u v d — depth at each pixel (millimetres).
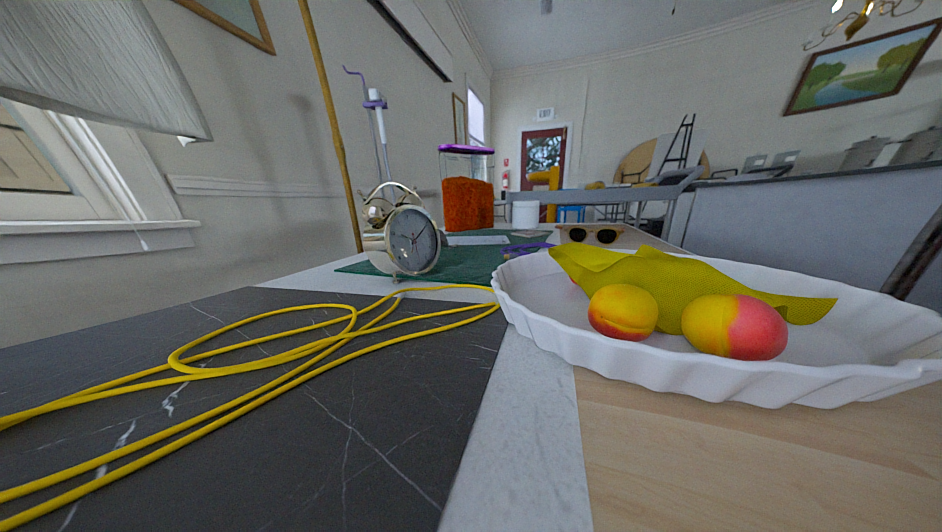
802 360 214
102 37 727
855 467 152
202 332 290
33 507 147
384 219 391
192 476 148
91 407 202
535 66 5178
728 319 188
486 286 410
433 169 3223
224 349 250
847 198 615
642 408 178
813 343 236
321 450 153
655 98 4989
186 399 199
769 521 126
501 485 134
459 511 125
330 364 220
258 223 1388
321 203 1723
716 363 155
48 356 265
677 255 394
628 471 140
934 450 166
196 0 1214
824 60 4524
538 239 776
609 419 170
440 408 177
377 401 185
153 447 167
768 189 728
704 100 4870
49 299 937
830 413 182
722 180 5134
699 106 4904
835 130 4719
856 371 152
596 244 701
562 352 209
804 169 4909
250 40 1346
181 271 1151
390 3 2170
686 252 587
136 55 753
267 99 1427
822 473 147
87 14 718
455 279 434
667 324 260
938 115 4547
